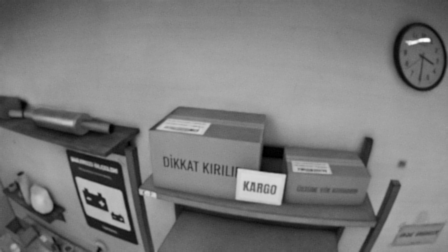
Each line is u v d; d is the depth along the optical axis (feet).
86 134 3.863
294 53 3.258
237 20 3.280
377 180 3.544
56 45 4.106
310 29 3.094
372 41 2.918
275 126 3.664
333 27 3.004
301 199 2.714
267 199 2.525
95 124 3.666
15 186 6.001
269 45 3.301
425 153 3.179
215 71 3.597
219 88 3.668
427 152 3.164
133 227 5.185
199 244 3.737
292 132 3.633
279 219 2.593
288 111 3.546
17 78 4.734
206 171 2.741
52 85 4.450
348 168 2.697
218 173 2.719
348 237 4.023
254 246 3.729
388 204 2.236
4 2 4.132
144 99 4.014
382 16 2.752
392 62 2.928
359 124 3.347
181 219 4.281
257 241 3.837
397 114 3.140
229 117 3.177
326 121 3.458
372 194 3.641
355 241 4.021
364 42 2.956
